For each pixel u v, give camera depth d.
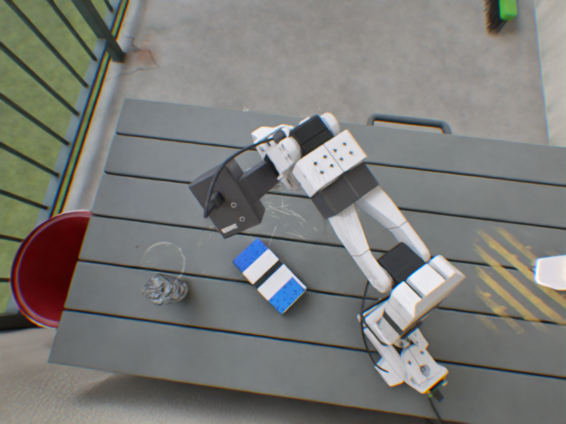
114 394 0.505
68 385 0.517
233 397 0.564
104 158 1.110
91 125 1.158
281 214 0.496
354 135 0.531
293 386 0.432
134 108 0.547
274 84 1.188
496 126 1.138
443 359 0.440
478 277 0.469
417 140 0.529
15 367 0.569
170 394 0.538
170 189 0.507
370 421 0.537
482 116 1.149
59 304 0.820
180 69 1.207
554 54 1.146
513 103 1.163
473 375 0.435
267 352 0.443
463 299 0.461
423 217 0.494
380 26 1.257
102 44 1.099
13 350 0.672
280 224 0.492
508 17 1.153
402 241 0.261
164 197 0.504
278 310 0.433
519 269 0.471
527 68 1.202
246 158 0.521
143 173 0.515
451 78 1.192
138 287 0.467
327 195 0.242
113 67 1.210
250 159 0.521
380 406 0.425
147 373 0.437
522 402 0.426
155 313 0.457
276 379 0.434
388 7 1.281
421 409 0.424
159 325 0.453
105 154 1.114
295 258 0.478
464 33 1.246
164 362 0.440
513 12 1.144
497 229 0.488
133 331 0.451
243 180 0.282
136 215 0.496
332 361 0.440
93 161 1.107
